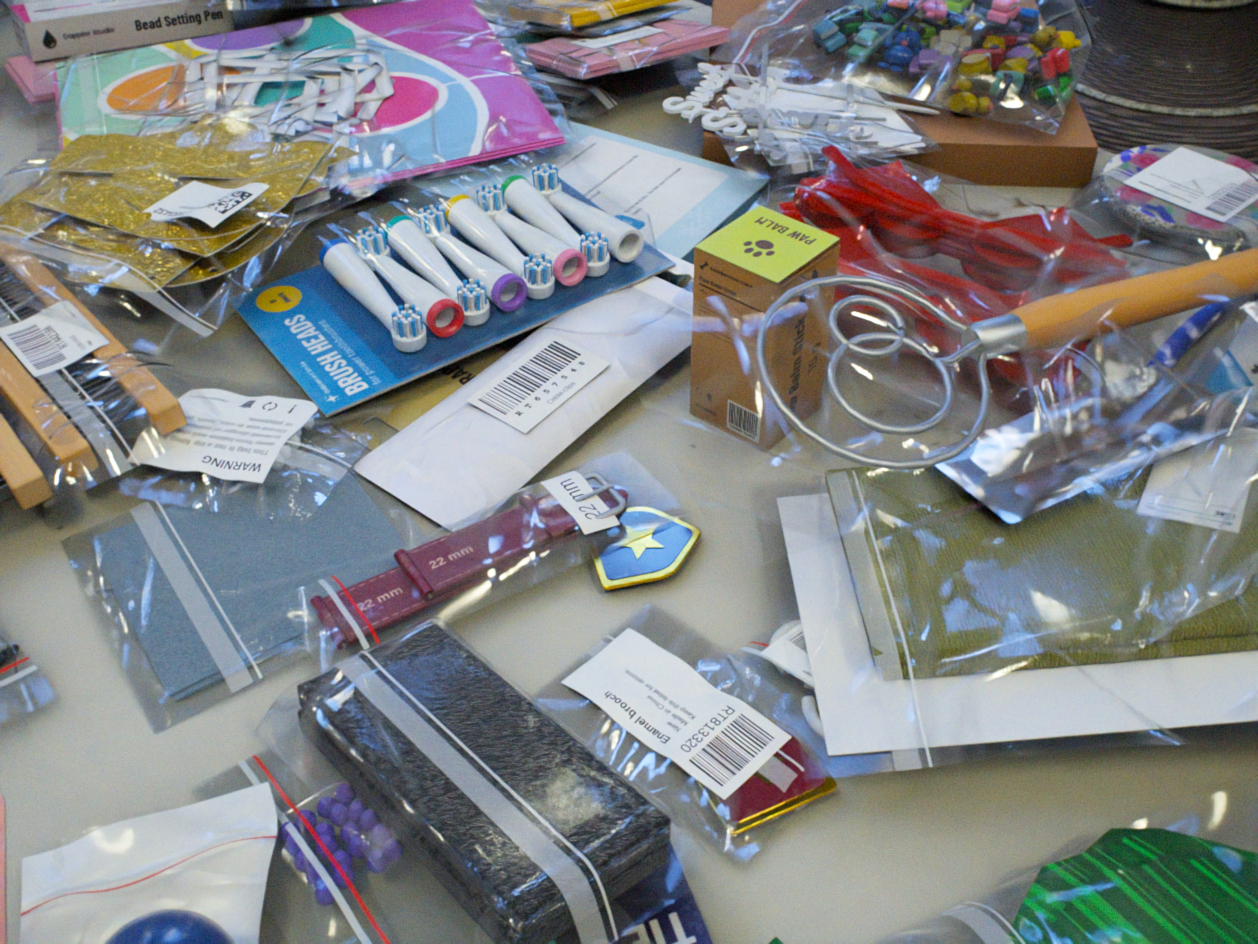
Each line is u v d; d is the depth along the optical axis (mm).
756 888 333
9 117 682
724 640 398
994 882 334
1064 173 609
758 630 401
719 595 413
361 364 488
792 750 358
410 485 446
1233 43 1902
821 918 327
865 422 374
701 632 401
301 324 507
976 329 403
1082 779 358
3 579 421
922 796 354
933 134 610
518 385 475
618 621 405
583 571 421
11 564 426
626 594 413
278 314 512
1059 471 404
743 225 445
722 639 398
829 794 355
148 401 452
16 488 418
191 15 732
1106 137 1914
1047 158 605
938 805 352
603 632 401
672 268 537
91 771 363
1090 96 1932
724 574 420
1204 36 1887
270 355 515
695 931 310
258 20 781
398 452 457
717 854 341
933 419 380
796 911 328
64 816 352
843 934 323
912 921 326
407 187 598
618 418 483
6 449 433
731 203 580
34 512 446
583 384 475
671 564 416
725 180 596
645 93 698
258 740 371
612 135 632
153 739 371
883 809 351
